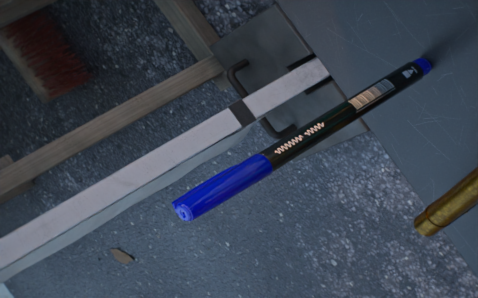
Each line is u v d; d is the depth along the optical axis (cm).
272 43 183.0
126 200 173.0
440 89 58.7
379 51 60.1
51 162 184.5
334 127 54.8
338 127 55.0
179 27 202.9
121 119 191.1
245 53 189.5
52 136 260.1
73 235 170.2
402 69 57.3
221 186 51.7
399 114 61.6
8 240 155.0
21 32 232.0
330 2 60.7
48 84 237.9
